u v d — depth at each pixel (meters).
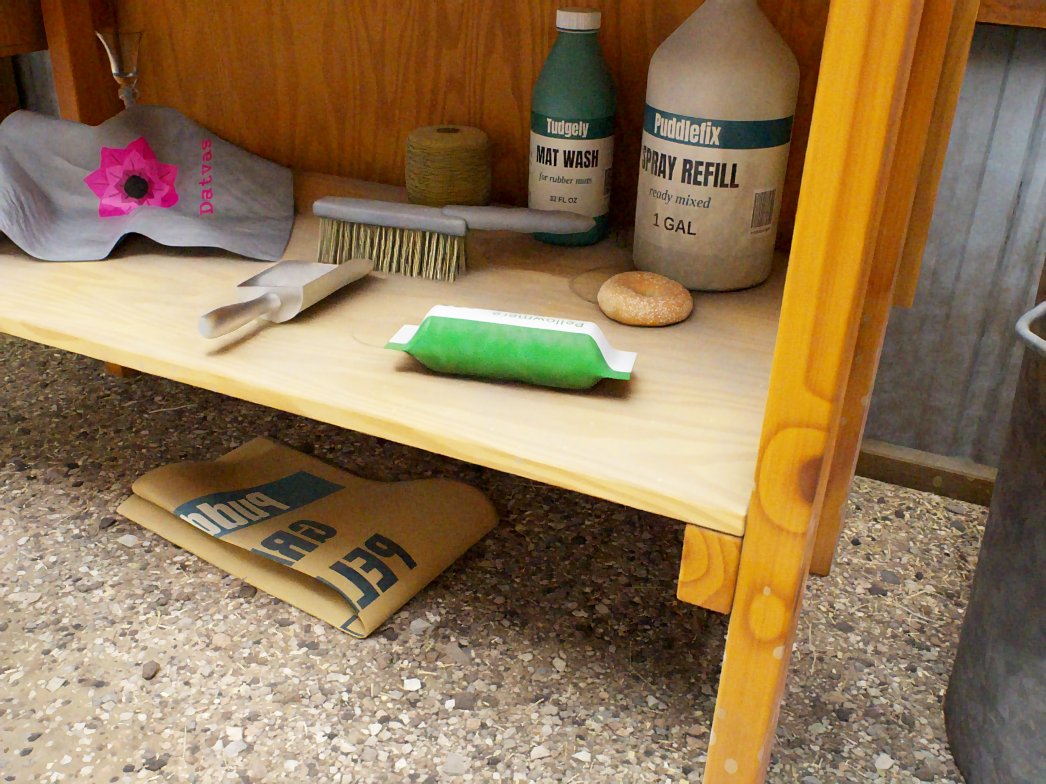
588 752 0.879
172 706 0.910
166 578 1.074
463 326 0.743
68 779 0.832
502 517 1.197
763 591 0.634
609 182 1.042
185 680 0.940
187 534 1.126
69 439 1.325
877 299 0.955
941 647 1.016
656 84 0.895
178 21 1.277
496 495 1.242
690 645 1.008
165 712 0.903
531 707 0.925
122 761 0.851
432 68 1.152
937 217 1.168
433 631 1.009
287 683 0.942
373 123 1.217
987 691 0.810
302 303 0.831
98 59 1.304
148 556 1.107
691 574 0.652
